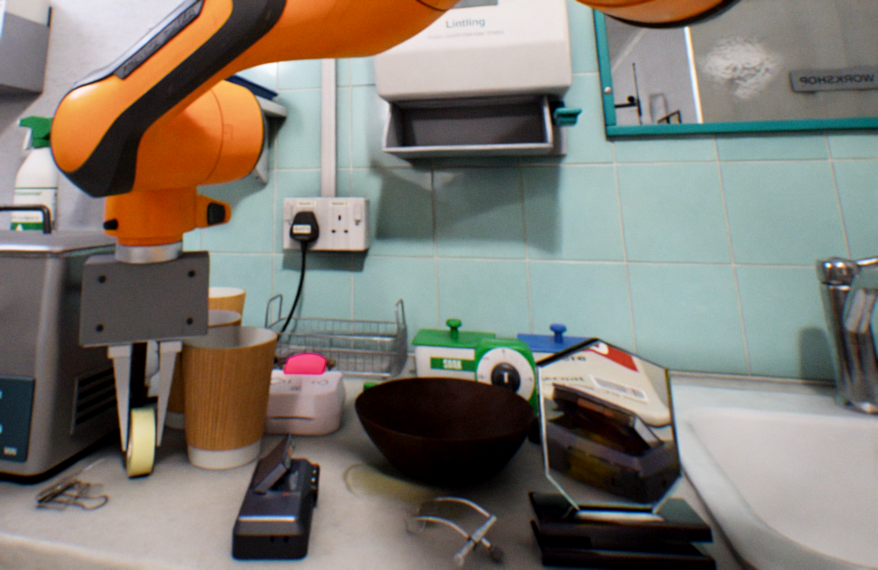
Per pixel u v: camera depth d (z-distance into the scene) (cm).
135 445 53.4
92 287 54.5
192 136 47.1
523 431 52.5
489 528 43.9
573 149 94.8
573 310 89.8
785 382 80.3
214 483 53.2
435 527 46.0
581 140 94.8
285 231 100.4
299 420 64.0
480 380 69.8
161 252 55.4
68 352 56.3
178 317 56.1
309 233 97.0
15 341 55.2
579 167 94.0
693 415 67.0
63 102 45.4
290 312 96.5
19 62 121.7
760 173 87.1
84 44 127.6
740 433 66.8
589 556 40.9
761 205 86.1
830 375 79.7
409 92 88.9
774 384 79.7
